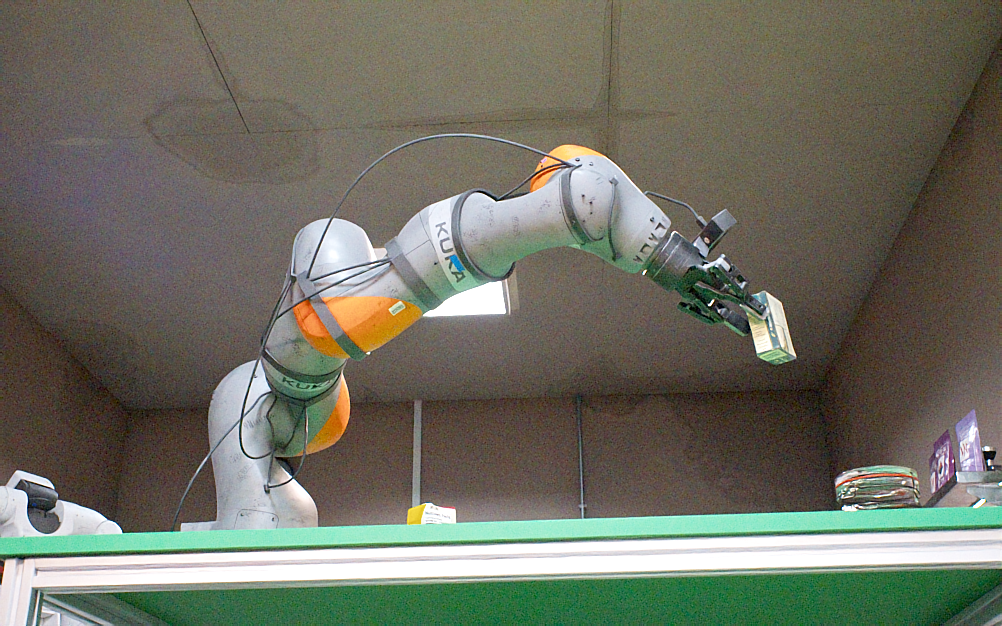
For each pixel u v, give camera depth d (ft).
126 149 14.243
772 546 4.392
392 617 5.923
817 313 18.706
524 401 22.072
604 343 19.764
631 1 11.812
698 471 21.294
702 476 21.251
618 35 12.303
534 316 18.746
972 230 13.379
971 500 11.530
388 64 12.734
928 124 13.847
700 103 13.430
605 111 13.566
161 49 12.473
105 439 21.390
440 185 15.048
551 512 21.182
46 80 12.962
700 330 19.292
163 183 14.969
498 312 18.200
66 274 17.302
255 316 18.692
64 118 13.633
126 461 22.152
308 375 6.177
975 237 13.290
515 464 21.590
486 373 20.967
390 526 4.534
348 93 13.216
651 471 21.356
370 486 21.617
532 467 21.544
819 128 13.911
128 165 14.574
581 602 5.593
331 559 4.542
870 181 15.020
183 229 16.075
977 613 5.648
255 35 12.270
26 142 14.088
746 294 5.400
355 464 21.808
